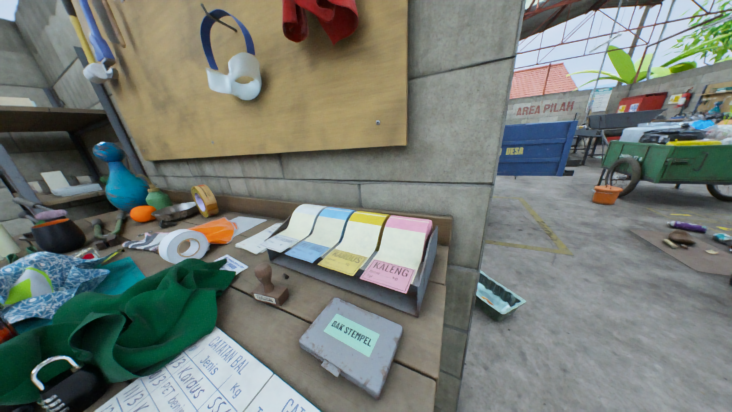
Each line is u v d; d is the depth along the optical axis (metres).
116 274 0.443
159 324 0.270
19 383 0.196
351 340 0.239
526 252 1.710
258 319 0.298
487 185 0.386
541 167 1.625
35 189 1.150
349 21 0.342
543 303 1.222
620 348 0.954
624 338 0.994
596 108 7.225
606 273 1.410
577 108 7.442
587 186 3.175
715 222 1.899
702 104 4.640
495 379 0.879
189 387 0.213
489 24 0.304
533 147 1.603
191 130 0.711
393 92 0.368
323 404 0.196
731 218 1.942
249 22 0.450
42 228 0.534
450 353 0.582
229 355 0.243
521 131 1.600
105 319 0.237
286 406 0.191
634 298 1.203
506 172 1.747
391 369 0.220
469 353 0.988
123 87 0.823
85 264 0.399
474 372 0.911
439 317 0.275
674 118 4.709
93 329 0.235
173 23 0.559
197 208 0.814
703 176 2.068
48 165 1.392
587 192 2.927
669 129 2.313
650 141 2.371
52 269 0.384
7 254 0.587
